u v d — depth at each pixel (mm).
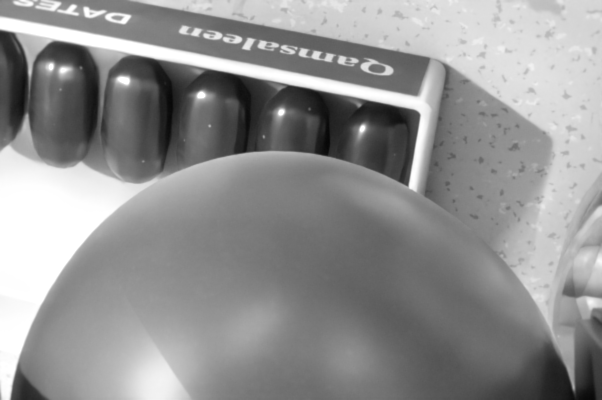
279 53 415
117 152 440
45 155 448
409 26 423
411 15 421
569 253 387
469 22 418
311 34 428
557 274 391
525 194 441
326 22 427
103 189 468
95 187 468
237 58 409
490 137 434
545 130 429
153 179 462
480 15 416
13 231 484
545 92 423
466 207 447
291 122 423
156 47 411
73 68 432
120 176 446
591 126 425
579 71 418
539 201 441
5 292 496
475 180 442
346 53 420
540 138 431
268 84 438
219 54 410
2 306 490
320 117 425
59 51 433
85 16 423
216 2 432
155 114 433
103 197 470
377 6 422
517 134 432
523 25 415
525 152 434
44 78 434
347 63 414
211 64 408
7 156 470
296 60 412
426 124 403
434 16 419
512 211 444
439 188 446
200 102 427
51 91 434
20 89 445
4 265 491
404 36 424
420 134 405
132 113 432
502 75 424
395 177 427
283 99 424
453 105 432
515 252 451
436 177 444
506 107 428
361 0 422
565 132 428
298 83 405
